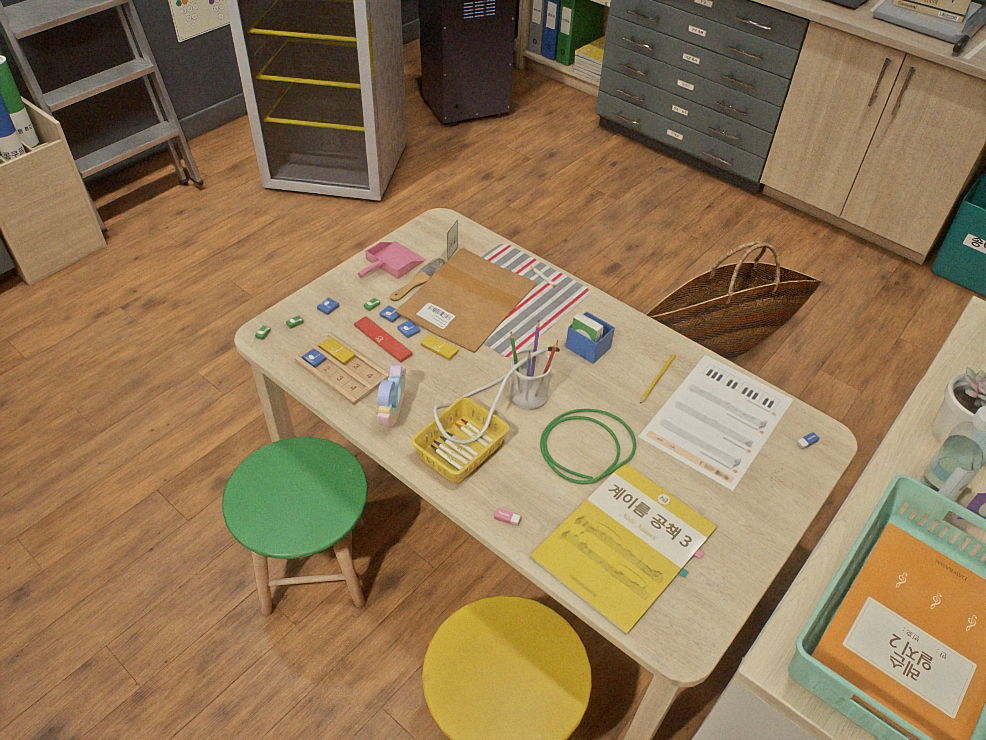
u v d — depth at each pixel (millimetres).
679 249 2910
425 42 3371
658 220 3031
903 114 2590
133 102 3050
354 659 1802
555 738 1381
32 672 1745
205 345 2483
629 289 2741
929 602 950
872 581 968
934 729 842
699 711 1744
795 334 2613
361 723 1702
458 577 1957
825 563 998
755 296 2272
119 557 1957
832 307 2715
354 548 2003
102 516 2037
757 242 2200
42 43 2670
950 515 1054
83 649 1789
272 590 1913
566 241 2918
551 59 3760
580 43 3702
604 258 2856
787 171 2991
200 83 3241
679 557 1373
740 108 2976
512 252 1960
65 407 2287
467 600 1915
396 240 1980
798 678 878
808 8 2581
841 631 921
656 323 1801
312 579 1802
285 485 1734
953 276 2822
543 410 1608
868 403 2408
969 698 867
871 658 898
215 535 2013
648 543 1391
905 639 915
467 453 1512
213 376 2393
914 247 2817
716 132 3102
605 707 1745
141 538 1997
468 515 1429
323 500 1711
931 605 947
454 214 2065
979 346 1290
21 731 1655
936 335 2635
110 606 1865
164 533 2010
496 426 1535
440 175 3194
